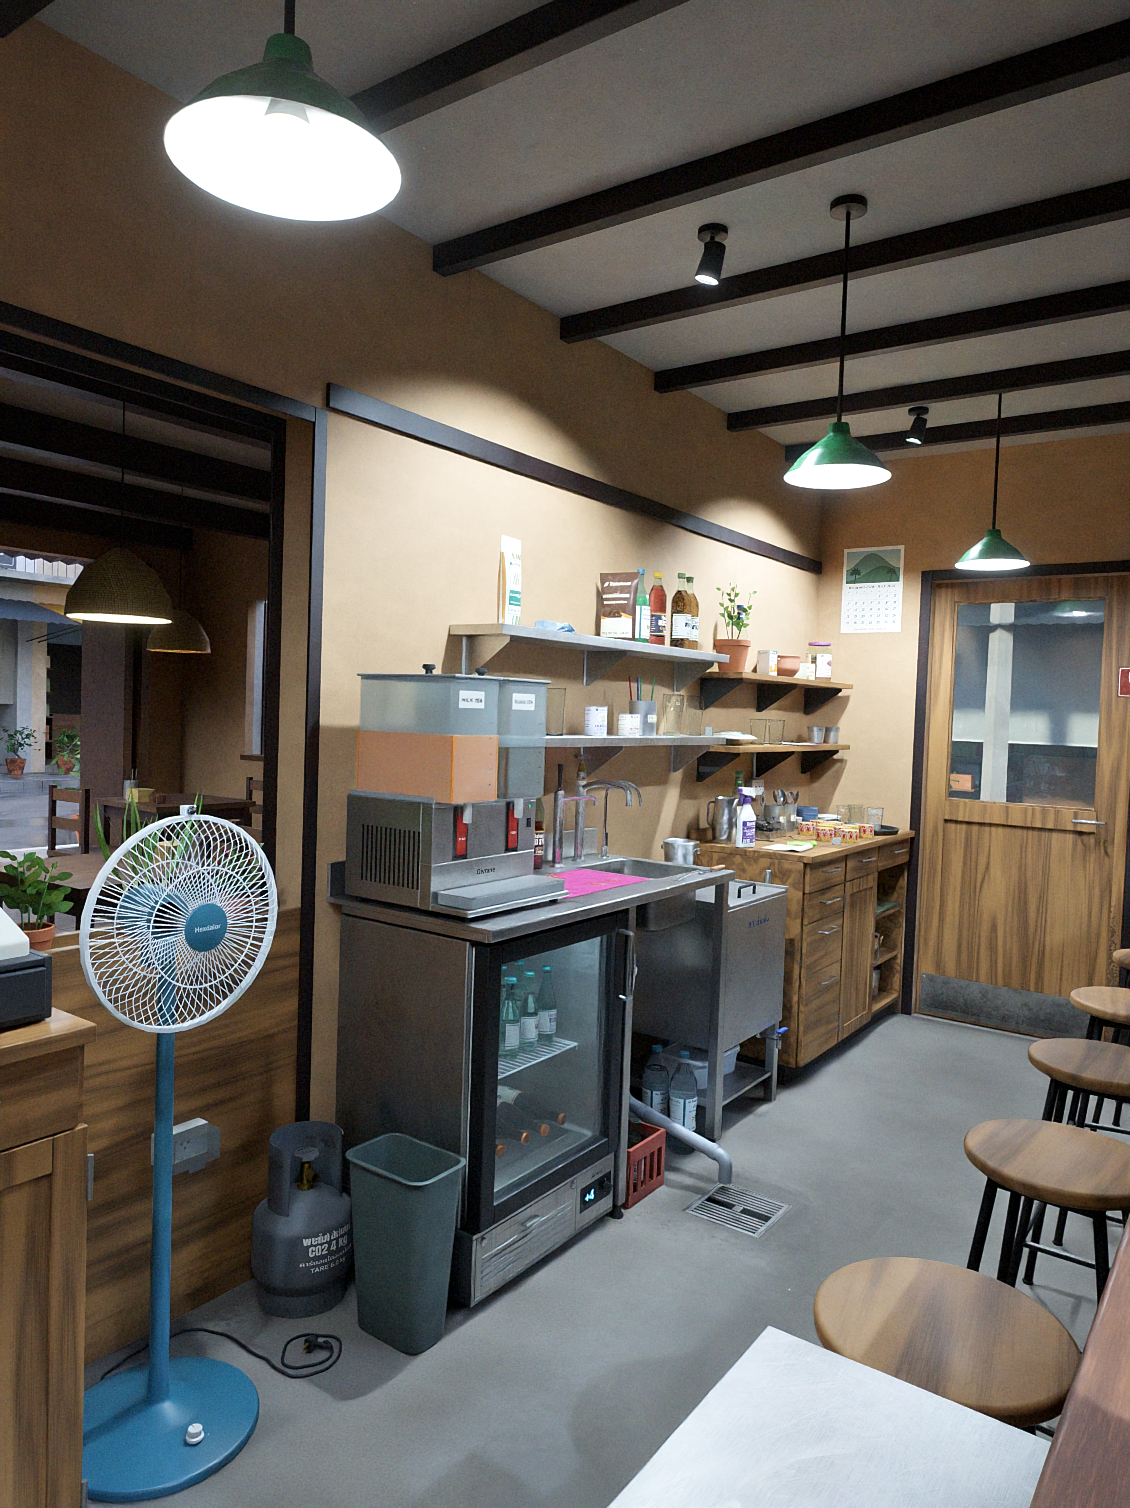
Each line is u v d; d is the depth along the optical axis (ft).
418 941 7.968
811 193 8.071
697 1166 10.447
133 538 25.787
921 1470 3.027
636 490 12.208
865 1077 13.223
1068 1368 3.948
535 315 10.469
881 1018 15.854
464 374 9.639
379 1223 7.319
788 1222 9.353
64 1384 5.055
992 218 8.258
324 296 8.237
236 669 26.121
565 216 8.341
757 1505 2.871
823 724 16.910
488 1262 7.815
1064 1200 5.461
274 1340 7.370
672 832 13.334
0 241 6.198
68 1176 5.019
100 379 7.258
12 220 6.249
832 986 13.498
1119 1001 9.326
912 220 8.450
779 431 14.816
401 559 9.085
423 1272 7.197
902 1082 13.087
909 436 13.508
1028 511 15.026
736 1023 11.264
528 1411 6.717
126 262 6.858
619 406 11.820
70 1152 5.021
